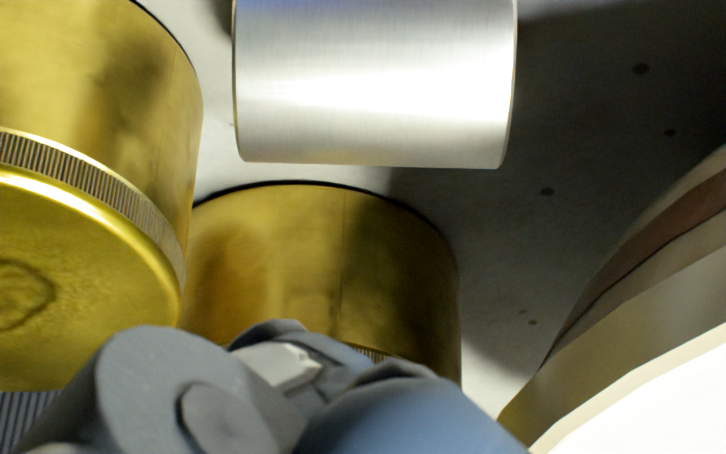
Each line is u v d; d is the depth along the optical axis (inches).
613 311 7.05
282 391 3.32
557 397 7.29
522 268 11.89
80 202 7.96
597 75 9.72
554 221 11.27
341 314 10.11
